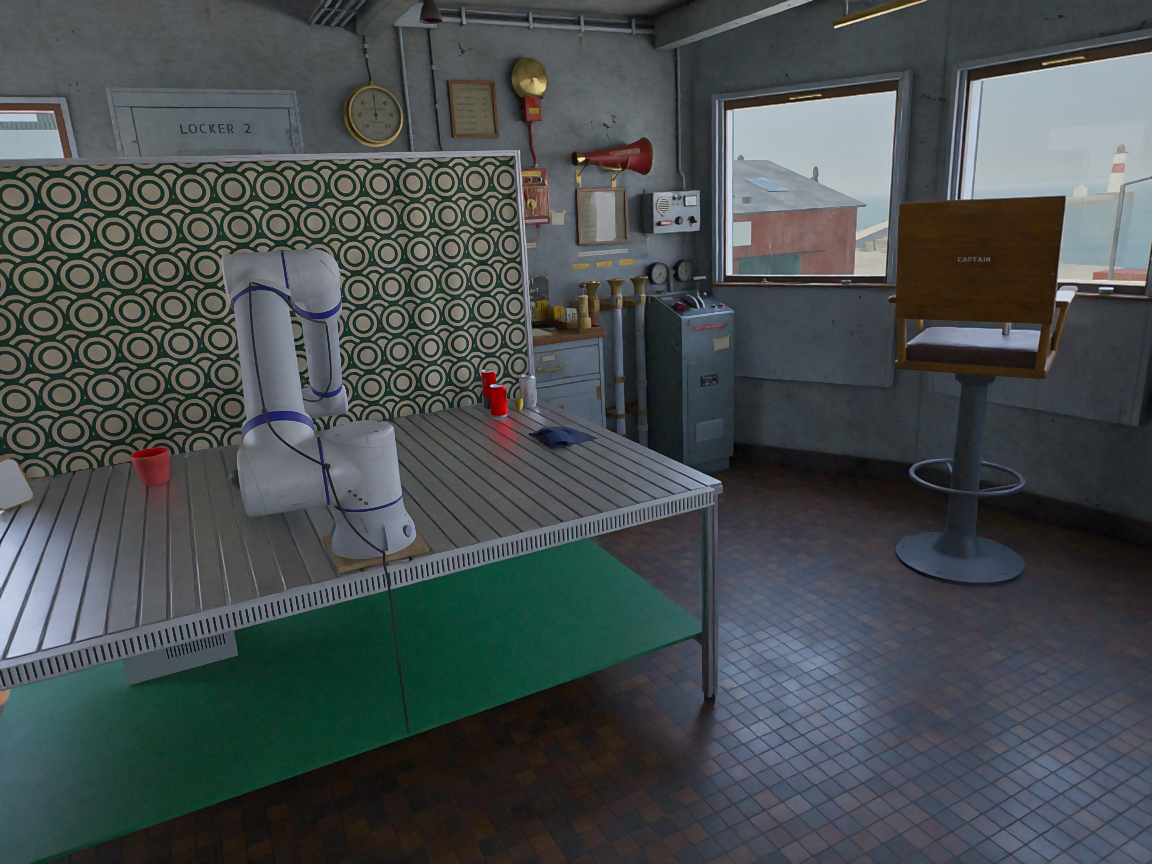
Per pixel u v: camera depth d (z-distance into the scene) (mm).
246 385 1819
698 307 4076
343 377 2921
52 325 2467
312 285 2037
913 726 2218
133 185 2478
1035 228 2492
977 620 2740
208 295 2647
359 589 1720
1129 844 1788
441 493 2198
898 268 2775
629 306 4210
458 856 1852
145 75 2989
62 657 1476
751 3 3280
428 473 2372
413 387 3061
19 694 2194
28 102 2837
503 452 2539
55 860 1903
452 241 2990
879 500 3843
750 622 2803
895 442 4040
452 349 3093
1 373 2436
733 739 2203
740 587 3059
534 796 2029
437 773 2130
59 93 2880
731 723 2270
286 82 3216
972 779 2008
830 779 2034
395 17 3035
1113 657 2488
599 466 2359
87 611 1623
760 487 4097
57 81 2869
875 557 3249
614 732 2258
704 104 4099
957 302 2712
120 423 2619
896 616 2793
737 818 1922
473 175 2977
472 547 1841
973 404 2972
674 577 3168
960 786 1987
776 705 2340
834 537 3458
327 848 1896
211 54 3073
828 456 4225
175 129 2655
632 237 4136
